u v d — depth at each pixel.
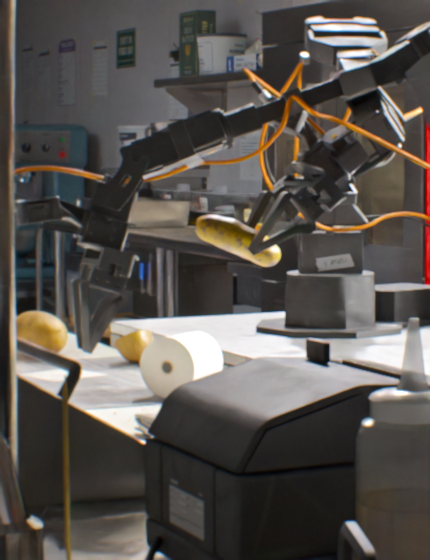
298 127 1.755
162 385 1.814
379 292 2.251
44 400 1.313
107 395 1.829
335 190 1.716
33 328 2.123
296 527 1.035
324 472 1.043
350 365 1.180
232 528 1.021
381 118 1.787
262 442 1.025
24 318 2.160
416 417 0.941
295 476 1.033
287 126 1.751
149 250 5.501
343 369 1.140
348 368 1.148
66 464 0.933
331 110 2.151
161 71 7.203
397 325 2.201
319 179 1.715
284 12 3.887
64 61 8.426
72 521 1.264
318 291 2.159
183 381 1.803
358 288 2.170
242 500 1.016
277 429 1.029
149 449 1.148
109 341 5.883
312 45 2.035
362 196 3.604
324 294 2.157
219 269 5.493
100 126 7.939
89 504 1.326
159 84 6.445
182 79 6.230
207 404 1.104
